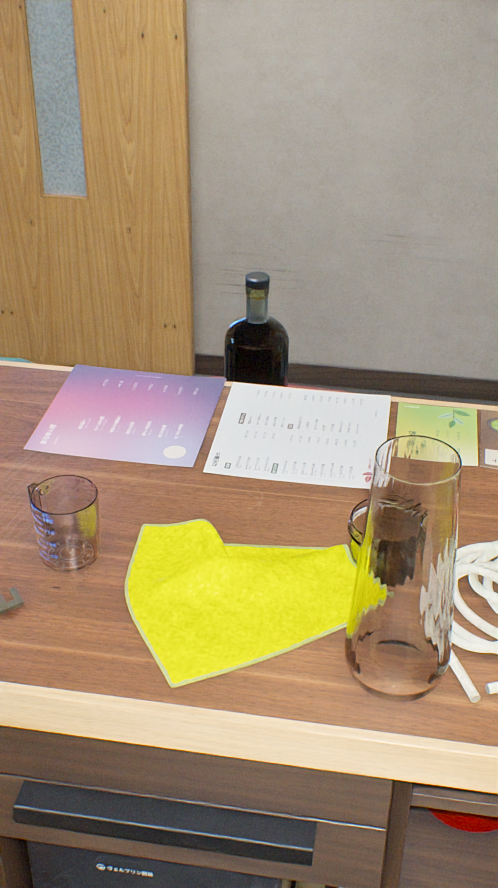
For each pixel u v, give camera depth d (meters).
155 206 3.064
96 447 1.355
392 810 1.094
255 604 1.114
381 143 2.907
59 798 1.112
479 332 3.159
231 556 1.181
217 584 1.124
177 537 1.204
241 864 1.149
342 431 1.388
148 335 3.295
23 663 1.052
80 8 2.801
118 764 1.094
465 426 1.399
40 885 1.333
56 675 1.039
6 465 1.323
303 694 1.021
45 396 1.454
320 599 1.122
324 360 3.293
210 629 1.088
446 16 2.709
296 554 1.185
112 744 1.079
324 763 1.003
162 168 2.999
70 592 1.136
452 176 2.924
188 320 3.244
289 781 1.065
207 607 1.114
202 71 2.881
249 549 1.191
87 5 2.794
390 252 3.070
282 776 1.063
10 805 1.159
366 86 2.833
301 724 0.991
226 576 1.126
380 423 1.401
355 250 3.084
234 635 1.082
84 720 1.025
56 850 1.289
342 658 1.060
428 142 2.885
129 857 1.273
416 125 2.866
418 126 2.867
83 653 1.063
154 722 1.011
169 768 1.084
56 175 3.077
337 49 2.794
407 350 3.229
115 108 2.929
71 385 1.473
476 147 2.872
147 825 1.086
